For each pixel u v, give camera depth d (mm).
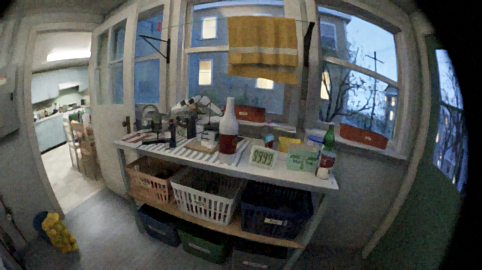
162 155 842
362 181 887
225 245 1054
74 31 965
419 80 377
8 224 521
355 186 923
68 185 1872
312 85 840
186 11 1005
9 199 602
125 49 1071
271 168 707
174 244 1247
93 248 1079
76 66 3504
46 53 1478
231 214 940
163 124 1062
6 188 579
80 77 3587
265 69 685
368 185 869
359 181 898
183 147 926
